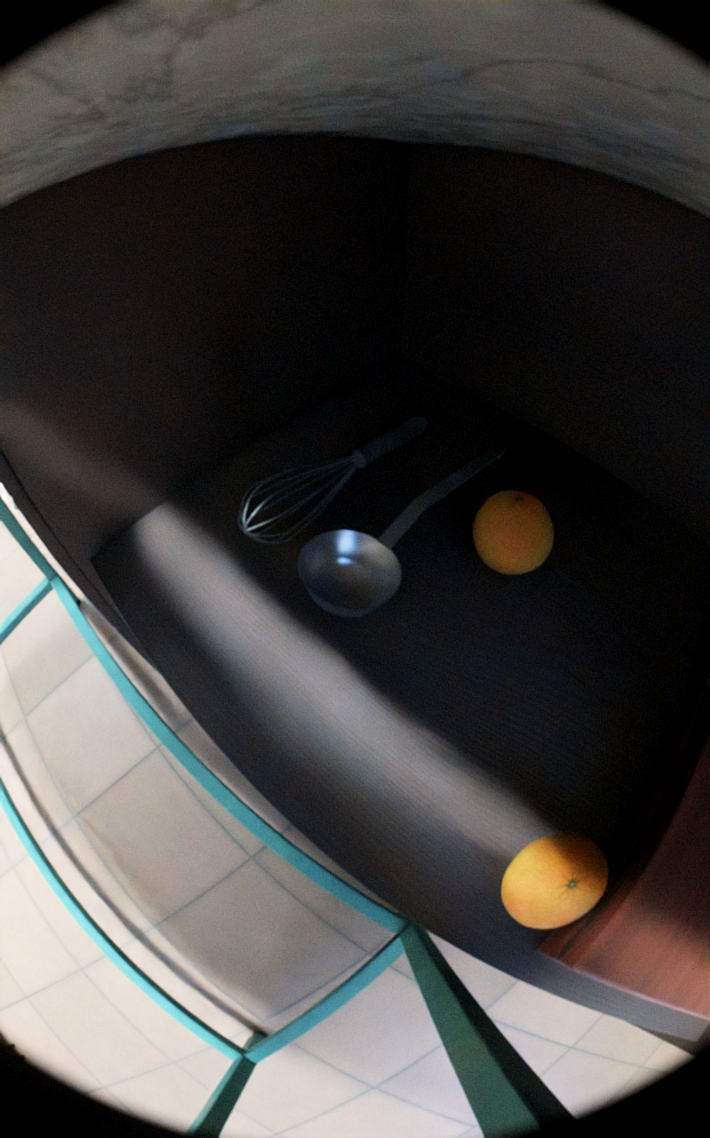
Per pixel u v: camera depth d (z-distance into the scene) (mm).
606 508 439
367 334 534
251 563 394
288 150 257
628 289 306
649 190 198
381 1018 374
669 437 380
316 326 460
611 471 477
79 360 272
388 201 388
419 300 523
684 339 292
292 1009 386
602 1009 114
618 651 330
